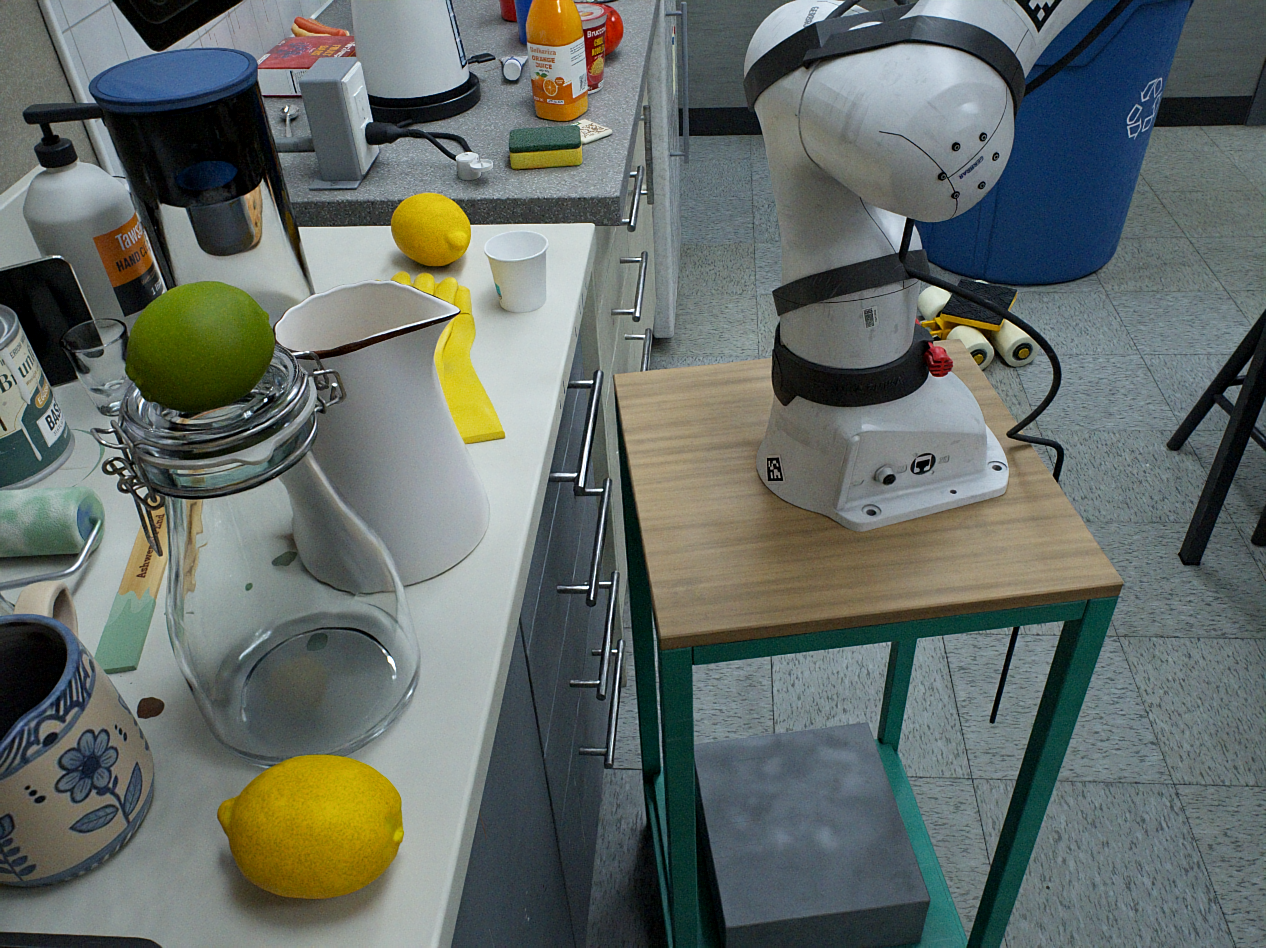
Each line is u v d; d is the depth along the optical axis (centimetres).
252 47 165.5
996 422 101.4
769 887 126.2
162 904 57.6
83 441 91.6
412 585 75.9
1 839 54.6
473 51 170.9
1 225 106.7
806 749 141.2
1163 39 246.0
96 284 101.5
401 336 67.0
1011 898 114.4
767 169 349.2
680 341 269.0
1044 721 96.4
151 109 84.4
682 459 99.2
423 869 58.5
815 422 88.5
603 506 121.5
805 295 81.7
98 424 93.5
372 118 148.0
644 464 98.9
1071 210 267.7
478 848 76.5
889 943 129.5
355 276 112.9
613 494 159.3
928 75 66.6
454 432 76.1
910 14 70.2
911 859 128.1
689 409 105.4
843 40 72.0
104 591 76.9
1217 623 187.9
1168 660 181.9
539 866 102.2
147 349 50.6
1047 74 75.3
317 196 129.5
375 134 130.6
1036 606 85.2
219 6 38.3
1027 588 84.3
